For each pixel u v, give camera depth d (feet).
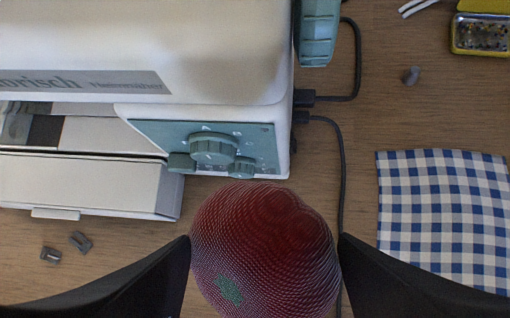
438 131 1.358
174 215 1.339
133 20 0.552
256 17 0.521
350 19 1.523
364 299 0.365
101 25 0.562
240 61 0.559
